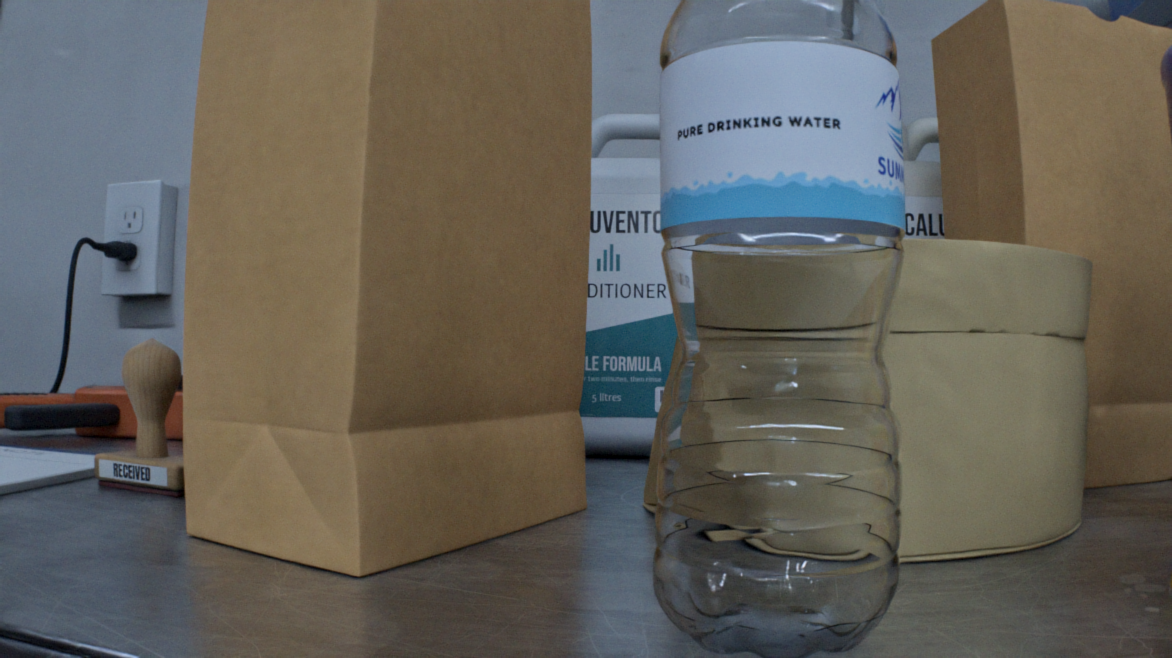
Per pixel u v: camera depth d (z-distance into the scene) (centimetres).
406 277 27.6
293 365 27.0
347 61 26.3
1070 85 41.3
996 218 43.6
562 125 36.8
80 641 17.2
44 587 20.9
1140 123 41.6
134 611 20.0
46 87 86.9
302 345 26.7
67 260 85.4
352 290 25.6
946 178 49.3
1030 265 29.2
